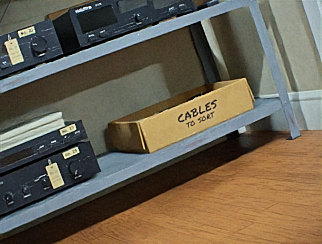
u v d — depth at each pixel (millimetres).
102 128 2460
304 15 2116
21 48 1891
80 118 2425
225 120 2184
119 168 2015
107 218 2080
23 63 1893
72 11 1974
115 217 2058
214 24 2641
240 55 2557
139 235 1778
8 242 2207
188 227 1698
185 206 1906
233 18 2502
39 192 1918
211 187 2013
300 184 1714
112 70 2481
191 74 2618
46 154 1942
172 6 2123
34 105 2354
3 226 1833
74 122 1977
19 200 1891
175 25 2069
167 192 2145
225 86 2187
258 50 2433
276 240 1384
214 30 2659
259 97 2534
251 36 2440
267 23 2318
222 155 2402
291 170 1878
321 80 2165
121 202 2229
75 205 2394
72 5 2419
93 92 2448
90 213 2226
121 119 2354
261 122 2571
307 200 1567
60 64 1913
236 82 2203
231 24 2530
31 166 1909
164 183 2287
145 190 2283
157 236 1714
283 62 2321
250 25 2418
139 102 2524
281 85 2229
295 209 1535
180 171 2386
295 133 2249
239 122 2159
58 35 2135
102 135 2460
